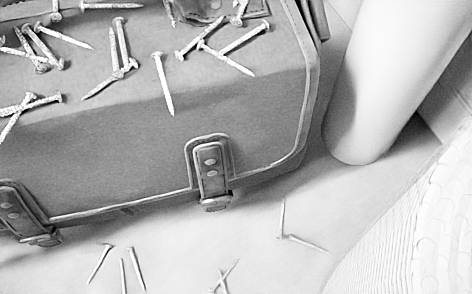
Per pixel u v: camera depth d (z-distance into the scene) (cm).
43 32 61.5
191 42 59.5
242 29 61.2
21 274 86.5
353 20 92.4
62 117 59.2
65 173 66.3
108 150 64.8
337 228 87.8
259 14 61.1
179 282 86.1
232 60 59.8
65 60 60.3
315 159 90.3
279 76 61.0
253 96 62.6
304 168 90.0
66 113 59.0
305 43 60.8
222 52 59.2
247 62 59.9
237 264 86.6
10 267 86.7
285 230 87.8
